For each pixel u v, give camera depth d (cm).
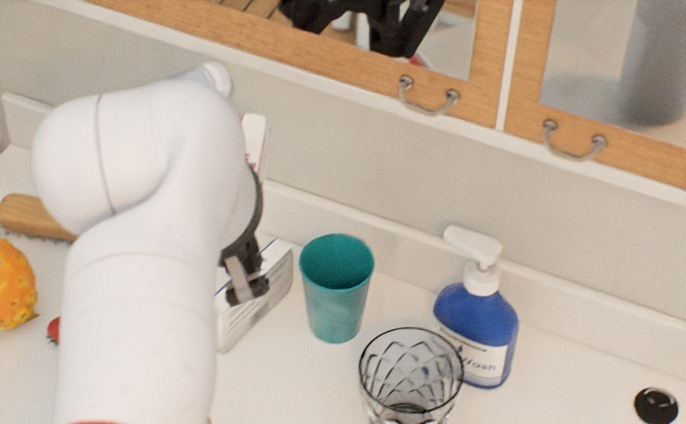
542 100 94.5
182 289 61.8
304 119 126.7
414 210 129.1
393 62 98.2
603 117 93.4
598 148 94.7
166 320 60.1
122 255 62.1
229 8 100.8
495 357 122.9
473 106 98.0
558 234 123.4
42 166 68.2
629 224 119.0
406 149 123.9
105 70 133.5
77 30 131.2
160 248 62.7
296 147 129.8
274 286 130.5
